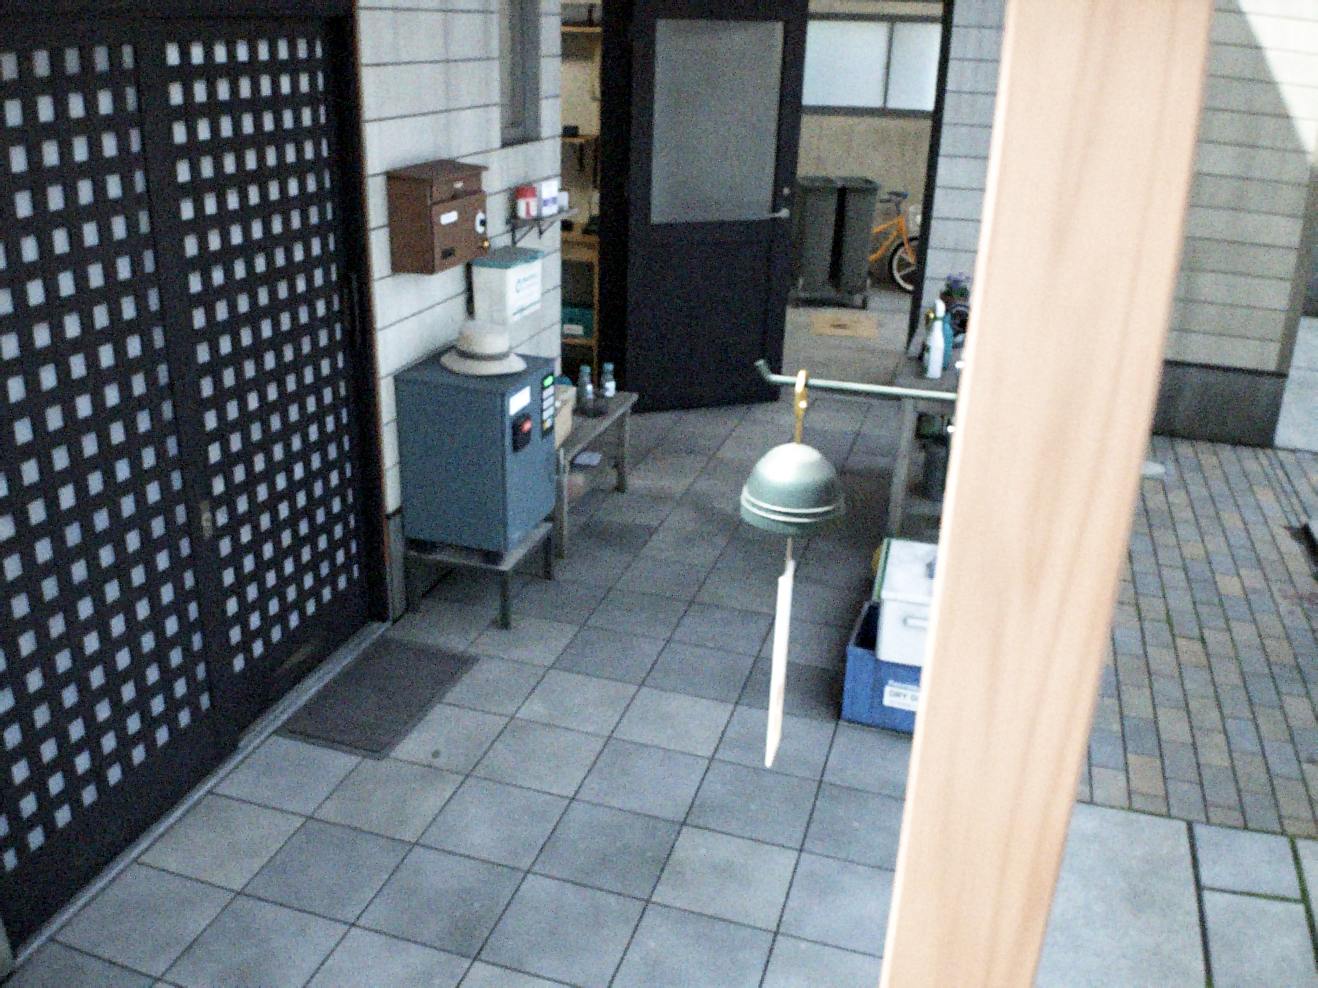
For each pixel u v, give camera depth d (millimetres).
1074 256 637
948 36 5663
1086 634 708
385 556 3870
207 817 2959
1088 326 648
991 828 775
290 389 3316
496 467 3696
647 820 2981
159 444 2752
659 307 5951
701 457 5508
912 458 4832
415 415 3726
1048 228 637
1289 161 5304
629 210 5708
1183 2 576
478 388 3614
